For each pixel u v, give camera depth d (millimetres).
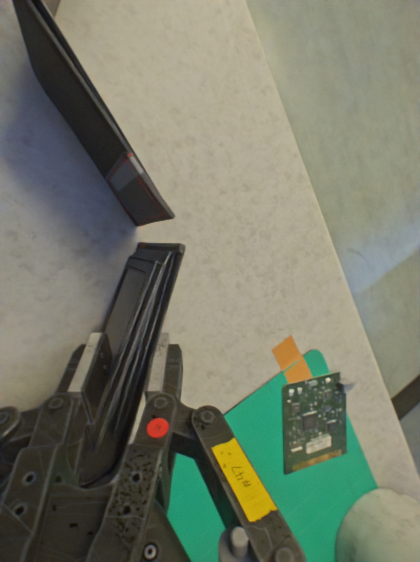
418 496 384
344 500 339
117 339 191
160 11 233
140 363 166
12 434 132
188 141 248
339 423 325
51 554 100
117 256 237
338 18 1303
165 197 246
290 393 299
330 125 1337
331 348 318
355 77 1359
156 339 160
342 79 1337
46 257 220
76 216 225
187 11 239
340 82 1335
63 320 228
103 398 172
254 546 100
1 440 128
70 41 214
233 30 253
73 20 214
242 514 106
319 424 316
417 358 1653
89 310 233
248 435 289
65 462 126
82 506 110
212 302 267
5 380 218
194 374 267
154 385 147
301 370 304
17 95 206
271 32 1206
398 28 1416
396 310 1570
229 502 110
